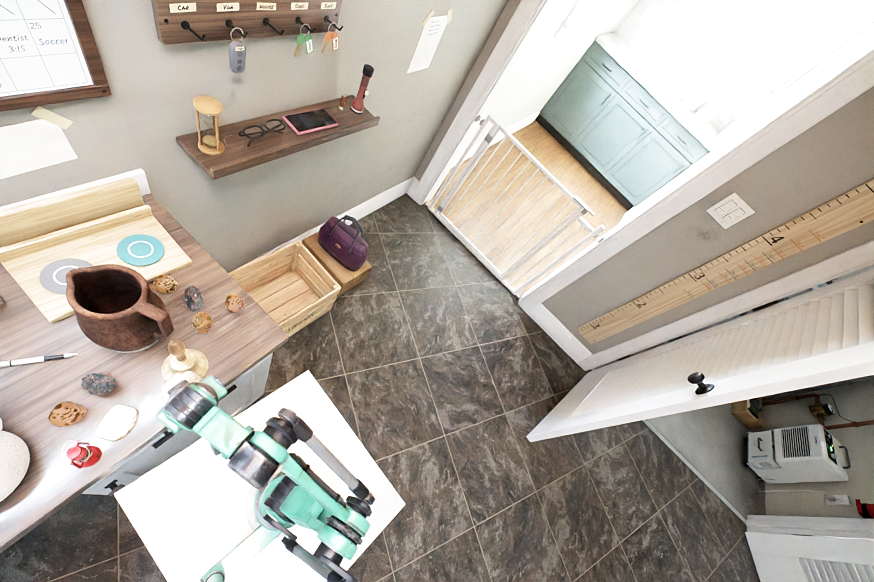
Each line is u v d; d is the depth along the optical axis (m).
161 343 0.751
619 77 3.213
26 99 0.572
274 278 1.719
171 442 0.948
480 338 2.122
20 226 0.683
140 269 0.782
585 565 1.747
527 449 1.909
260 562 0.752
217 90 0.828
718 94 3.203
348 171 1.609
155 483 0.737
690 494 2.287
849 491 2.271
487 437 1.837
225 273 0.878
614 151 3.557
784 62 2.785
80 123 0.671
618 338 2.112
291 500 0.603
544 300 2.256
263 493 0.690
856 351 0.941
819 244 1.366
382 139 1.618
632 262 1.817
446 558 1.490
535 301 2.301
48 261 0.716
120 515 1.134
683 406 1.250
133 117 0.734
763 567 2.195
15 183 0.666
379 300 1.934
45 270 0.703
